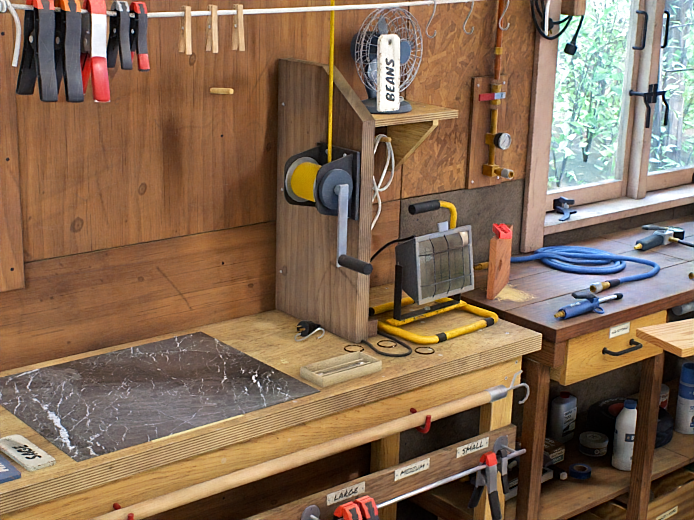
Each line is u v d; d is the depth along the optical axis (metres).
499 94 3.109
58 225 2.424
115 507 2.090
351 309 2.622
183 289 2.664
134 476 2.112
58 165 2.393
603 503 3.493
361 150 2.511
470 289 2.789
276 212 2.786
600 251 3.401
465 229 2.758
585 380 3.754
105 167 2.463
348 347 2.608
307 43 2.730
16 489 1.926
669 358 4.044
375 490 2.533
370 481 2.517
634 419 3.346
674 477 3.736
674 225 3.773
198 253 2.667
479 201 3.236
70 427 2.157
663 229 3.522
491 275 2.950
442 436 3.364
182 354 2.532
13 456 2.023
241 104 2.649
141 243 2.566
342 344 2.625
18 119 2.315
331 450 2.353
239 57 2.617
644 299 3.010
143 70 1.824
